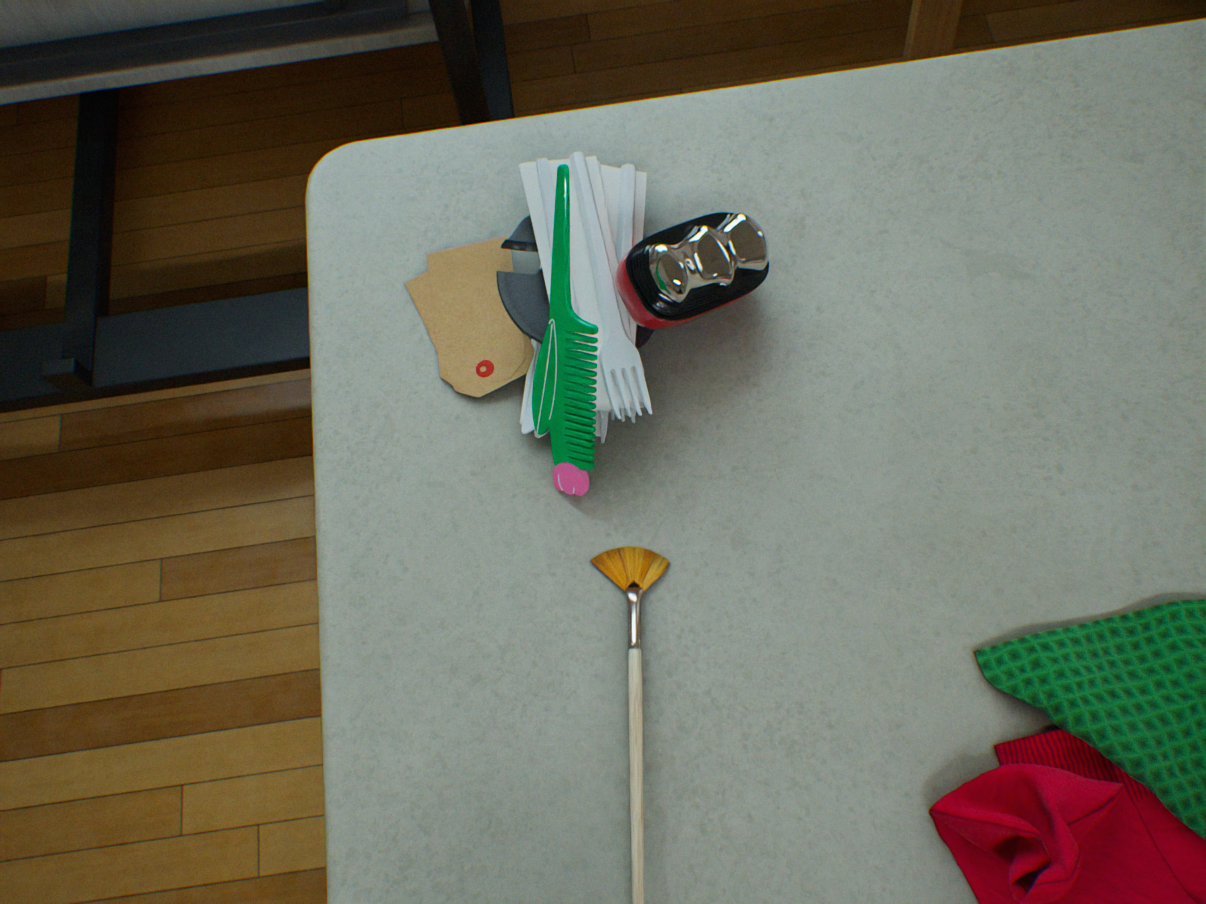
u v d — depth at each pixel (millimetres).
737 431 571
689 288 536
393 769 514
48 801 1244
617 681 524
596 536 553
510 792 507
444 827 502
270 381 1438
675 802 501
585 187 588
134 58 1390
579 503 560
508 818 502
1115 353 575
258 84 1636
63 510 1383
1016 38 1586
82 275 1308
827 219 618
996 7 1610
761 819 496
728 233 559
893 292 597
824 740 508
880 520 547
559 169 500
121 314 1288
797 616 531
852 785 499
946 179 624
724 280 553
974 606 528
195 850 1214
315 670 1285
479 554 553
